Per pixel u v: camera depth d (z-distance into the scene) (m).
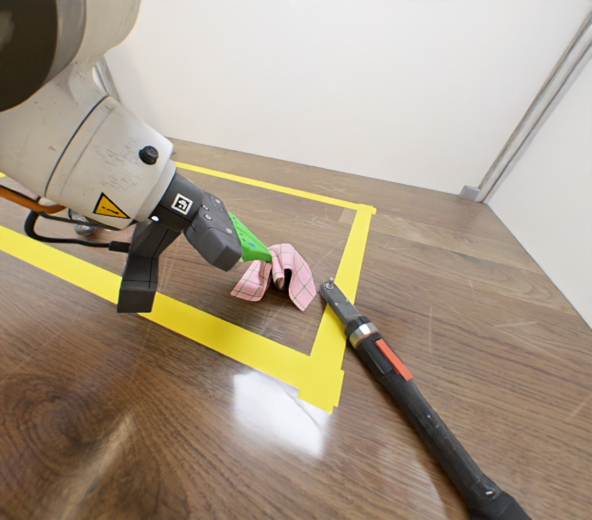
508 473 0.187
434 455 0.183
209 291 0.319
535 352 0.283
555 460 0.197
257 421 0.201
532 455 0.198
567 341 0.301
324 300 0.323
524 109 0.576
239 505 0.161
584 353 0.288
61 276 0.318
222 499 0.162
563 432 0.215
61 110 0.121
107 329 0.260
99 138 0.132
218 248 0.185
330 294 0.298
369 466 0.183
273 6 0.645
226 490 0.166
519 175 0.585
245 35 0.711
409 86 0.634
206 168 0.743
